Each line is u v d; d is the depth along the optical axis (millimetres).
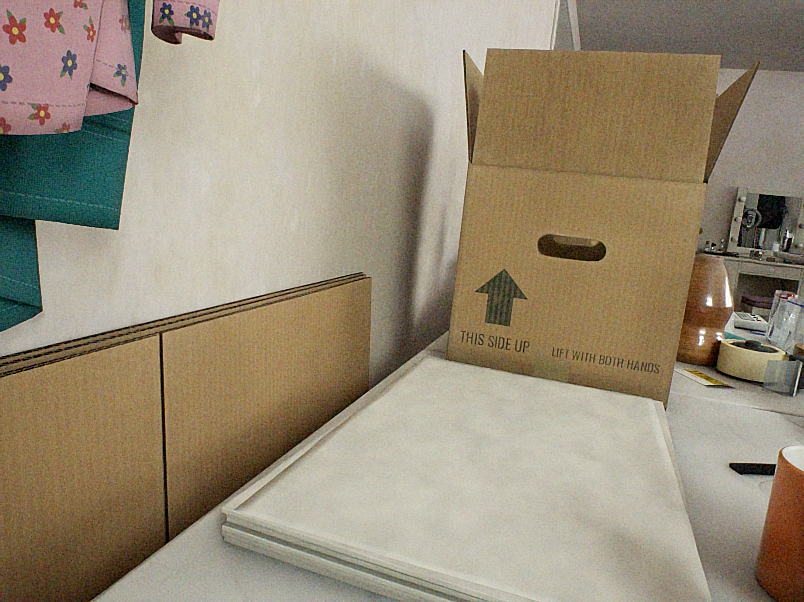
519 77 730
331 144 757
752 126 5138
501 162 773
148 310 481
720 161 5260
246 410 576
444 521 393
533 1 2173
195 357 495
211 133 525
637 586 341
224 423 543
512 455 509
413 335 1266
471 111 800
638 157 716
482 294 807
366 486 429
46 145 294
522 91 734
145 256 469
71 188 310
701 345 1011
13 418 335
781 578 375
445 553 357
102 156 325
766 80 5055
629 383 761
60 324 400
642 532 402
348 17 748
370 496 416
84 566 396
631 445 557
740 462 611
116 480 418
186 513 499
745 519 489
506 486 451
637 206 729
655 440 576
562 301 773
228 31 525
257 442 600
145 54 436
